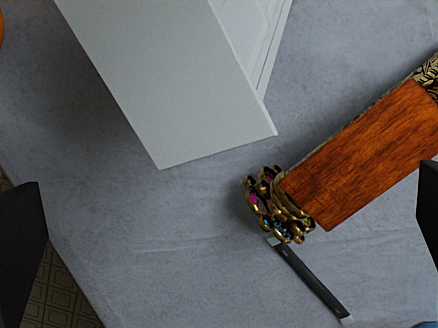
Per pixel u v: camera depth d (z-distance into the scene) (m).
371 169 0.426
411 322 0.587
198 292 0.615
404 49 0.449
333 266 0.567
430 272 0.552
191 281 0.609
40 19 0.486
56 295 1.801
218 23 0.268
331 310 0.597
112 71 0.290
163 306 0.634
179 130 0.300
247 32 0.320
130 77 0.290
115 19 0.276
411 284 0.563
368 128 0.415
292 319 0.612
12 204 0.097
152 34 0.276
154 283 0.619
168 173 0.544
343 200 0.438
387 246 0.545
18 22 0.491
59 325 1.870
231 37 0.299
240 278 0.595
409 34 0.442
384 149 0.419
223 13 0.298
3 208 0.095
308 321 0.610
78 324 1.853
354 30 0.447
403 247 0.542
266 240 0.565
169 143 0.305
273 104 0.490
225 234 0.570
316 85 0.475
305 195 0.441
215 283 0.605
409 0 0.430
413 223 0.527
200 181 0.542
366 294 0.578
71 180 0.567
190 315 0.635
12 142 0.555
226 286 0.604
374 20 0.441
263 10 0.348
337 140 0.421
